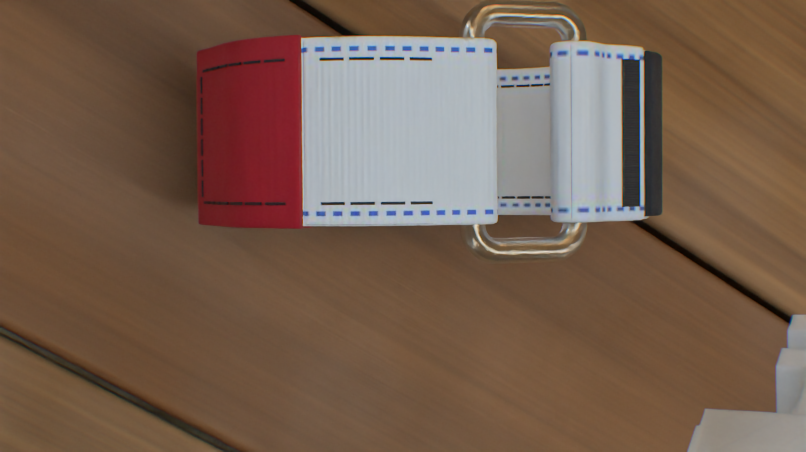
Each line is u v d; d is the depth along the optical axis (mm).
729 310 305
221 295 267
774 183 307
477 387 285
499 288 286
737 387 306
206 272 266
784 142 308
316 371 273
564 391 292
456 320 283
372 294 277
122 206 260
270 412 270
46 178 255
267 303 270
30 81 254
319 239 273
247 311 269
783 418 86
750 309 306
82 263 258
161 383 263
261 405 270
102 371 260
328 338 274
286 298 271
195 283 265
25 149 254
